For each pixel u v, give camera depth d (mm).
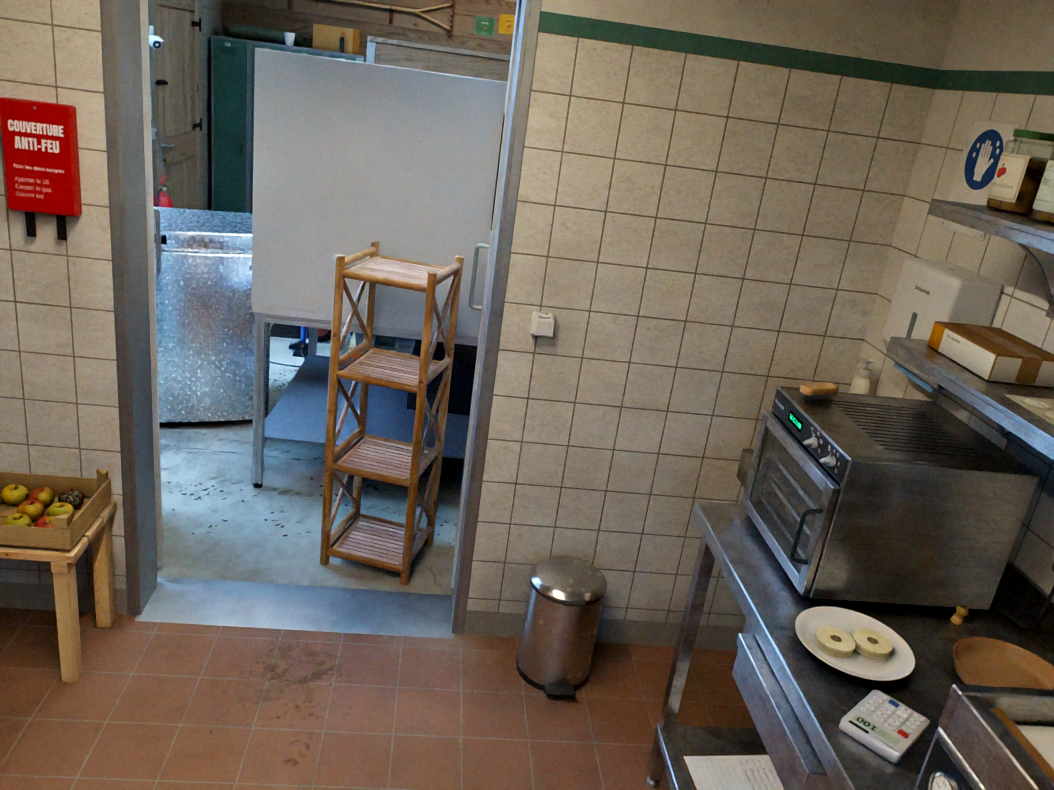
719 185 2436
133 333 2488
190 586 2983
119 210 2330
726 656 3012
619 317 2559
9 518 2348
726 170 2422
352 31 7101
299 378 4340
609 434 2700
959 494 1666
